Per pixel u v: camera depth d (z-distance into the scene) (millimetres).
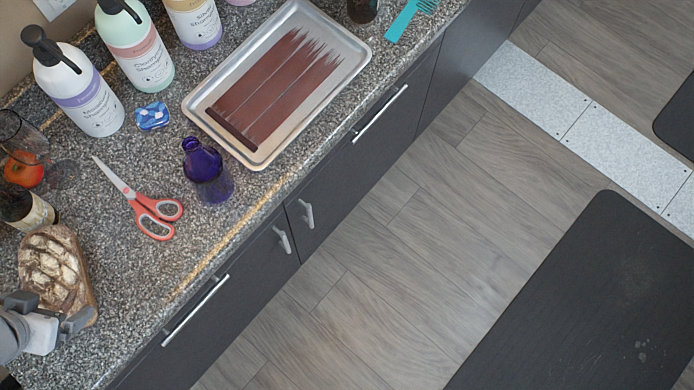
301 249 1712
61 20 1055
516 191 2051
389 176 2070
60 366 1017
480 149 2099
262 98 1158
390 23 1217
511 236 2004
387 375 1871
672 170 2068
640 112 2138
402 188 2057
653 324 1908
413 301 1940
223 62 1167
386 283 1958
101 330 1035
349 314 1929
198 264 1067
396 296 1946
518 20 2051
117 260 1072
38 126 1146
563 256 1976
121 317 1042
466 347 1896
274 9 1228
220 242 1079
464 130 2121
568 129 2120
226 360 1888
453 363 1881
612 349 1886
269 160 1105
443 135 2116
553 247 1992
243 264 1335
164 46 1122
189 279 1059
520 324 1910
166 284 1058
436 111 1958
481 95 2162
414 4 1224
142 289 1056
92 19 1107
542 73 2184
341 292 1950
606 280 1952
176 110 1161
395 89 1297
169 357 1357
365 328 1915
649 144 2098
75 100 1003
